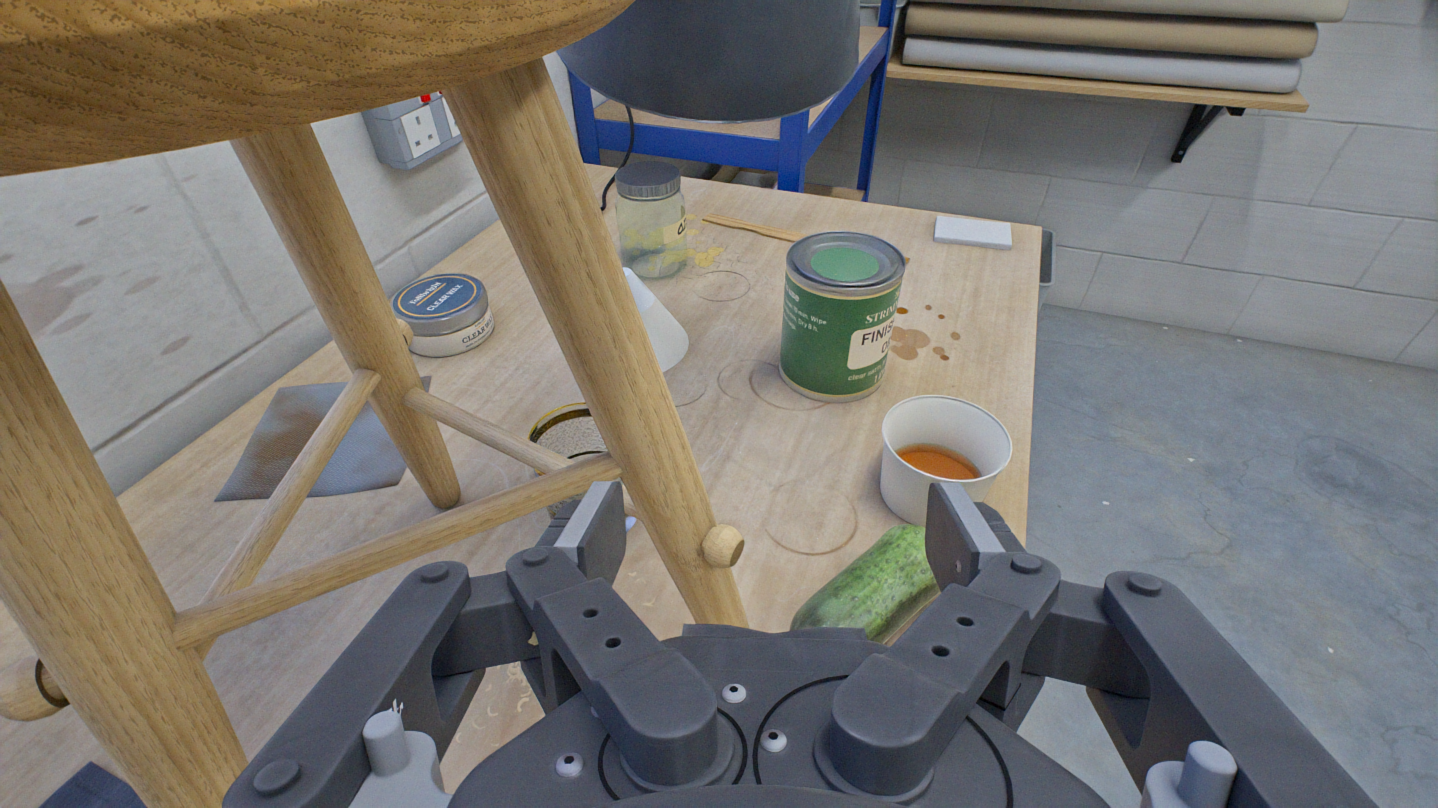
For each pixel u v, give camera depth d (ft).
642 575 1.682
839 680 0.324
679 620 1.585
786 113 1.175
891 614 1.443
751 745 0.287
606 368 0.863
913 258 2.849
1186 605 0.366
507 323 2.543
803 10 1.077
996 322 2.480
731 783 0.269
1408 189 5.791
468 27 0.389
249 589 0.843
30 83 0.290
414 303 2.361
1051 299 7.579
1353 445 5.855
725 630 0.369
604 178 3.556
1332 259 6.331
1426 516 5.259
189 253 2.011
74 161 0.342
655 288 2.710
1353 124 5.648
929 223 3.088
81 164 0.347
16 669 0.752
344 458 2.010
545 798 0.265
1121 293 7.251
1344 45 5.358
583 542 0.463
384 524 1.822
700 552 1.144
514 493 0.954
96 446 1.900
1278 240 6.393
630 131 3.608
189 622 0.811
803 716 0.302
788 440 2.034
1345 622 4.596
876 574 1.471
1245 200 6.282
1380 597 4.734
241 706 1.452
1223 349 6.924
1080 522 5.287
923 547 1.517
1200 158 6.200
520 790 0.269
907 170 7.245
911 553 1.507
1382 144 5.663
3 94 0.289
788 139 3.347
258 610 0.837
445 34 0.381
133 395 1.958
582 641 0.328
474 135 0.672
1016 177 6.887
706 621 1.296
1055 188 6.819
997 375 2.247
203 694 0.864
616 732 0.282
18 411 0.601
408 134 2.484
